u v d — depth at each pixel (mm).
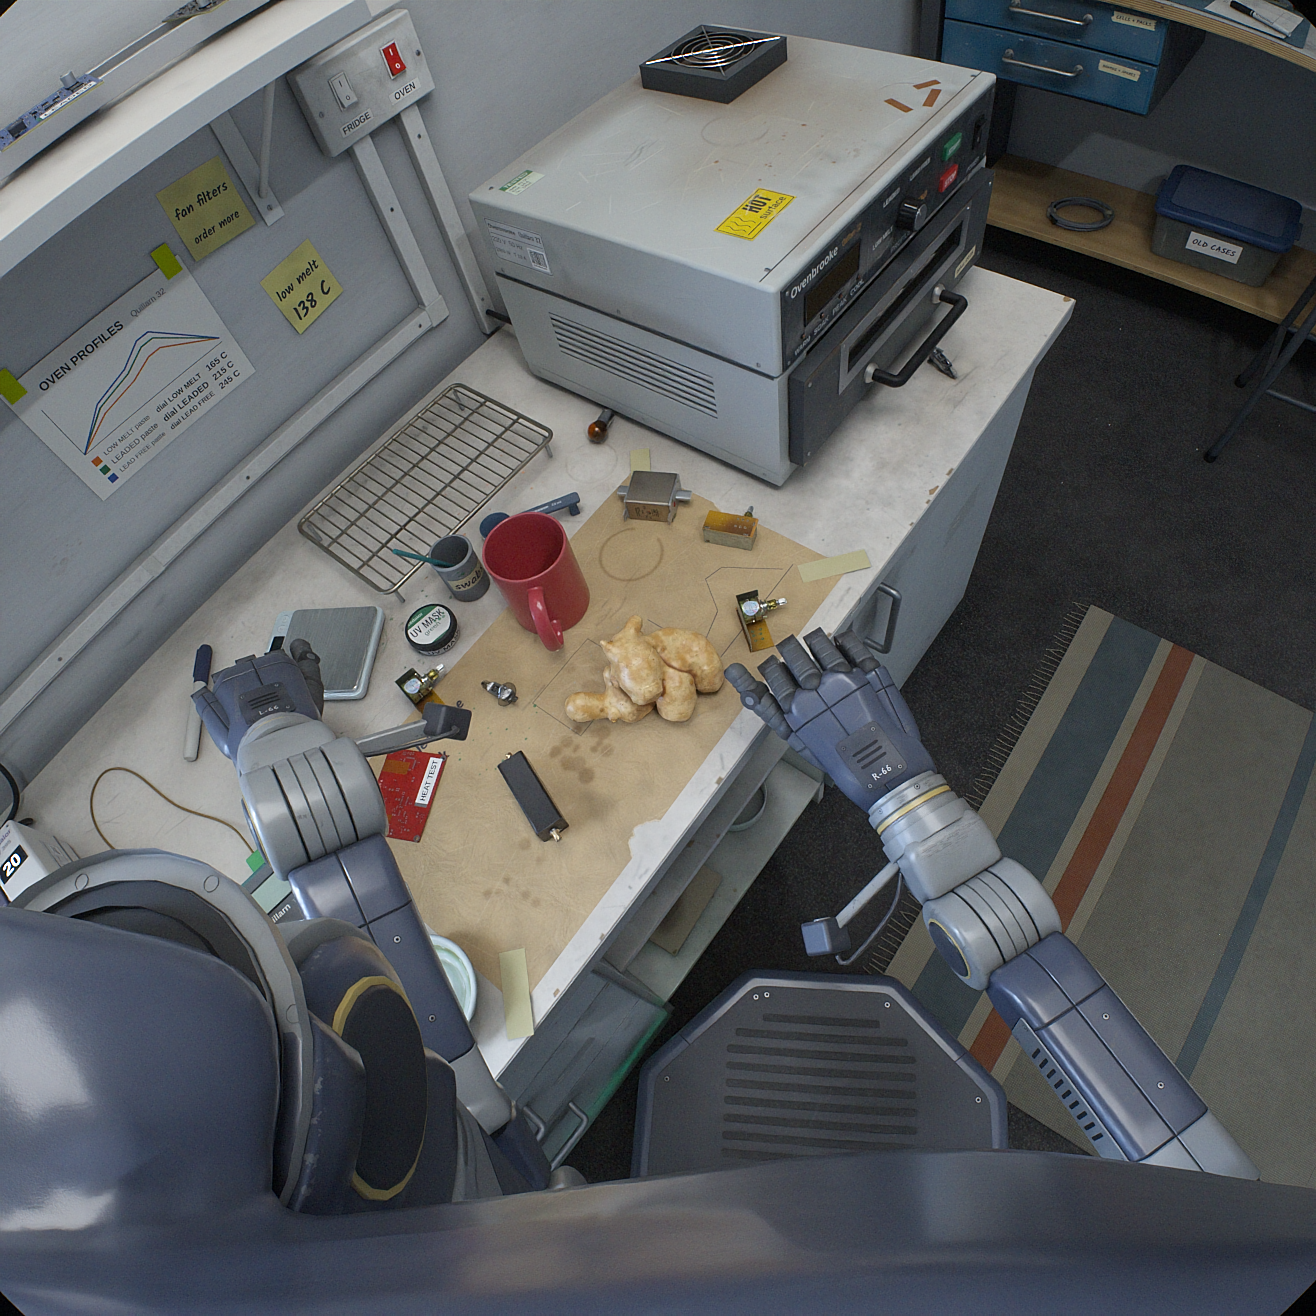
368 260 855
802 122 729
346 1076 186
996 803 1387
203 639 856
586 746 715
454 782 718
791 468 809
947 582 1261
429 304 934
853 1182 121
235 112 660
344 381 895
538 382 971
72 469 708
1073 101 1836
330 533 902
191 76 484
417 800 714
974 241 863
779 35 840
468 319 1013
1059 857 1323
